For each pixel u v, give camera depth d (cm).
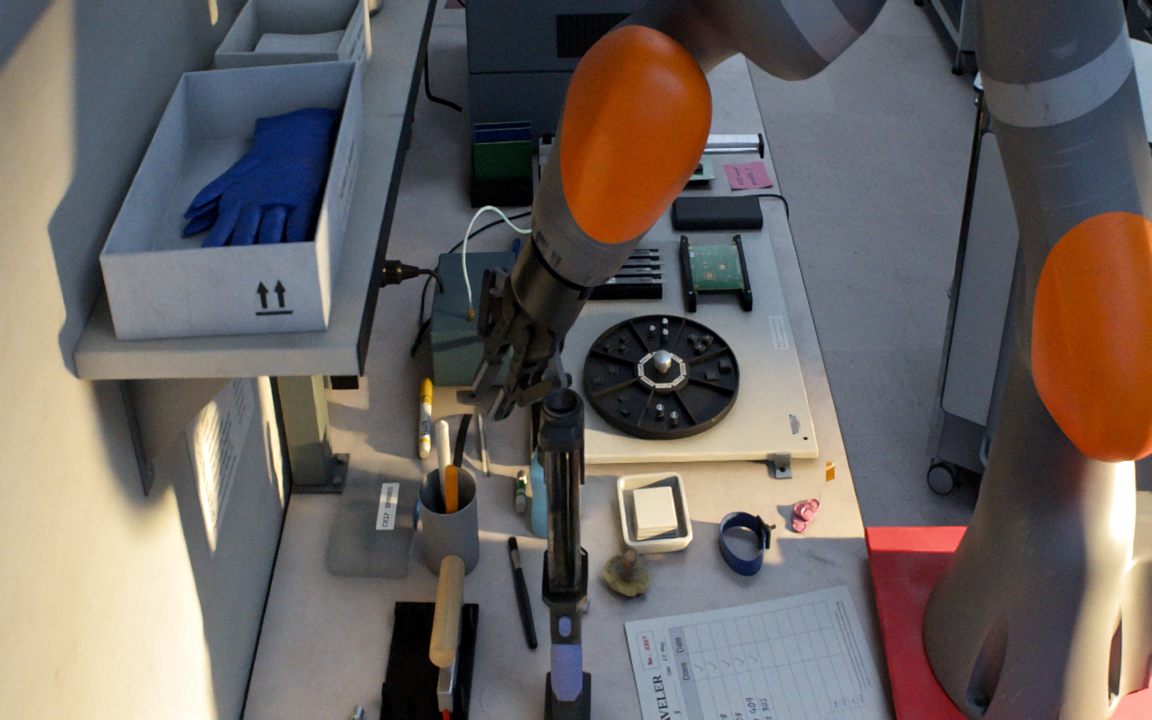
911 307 341.2
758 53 95.1
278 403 148.1
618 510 148.1
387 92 113.3
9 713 72.3
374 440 158.1
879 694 126.3
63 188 83.2
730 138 183.5
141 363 84.9
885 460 294.7
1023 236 98.7
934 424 277.1
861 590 137.5
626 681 129.0
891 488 287.4
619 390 160.3
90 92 88.2
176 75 109.0
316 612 136.5
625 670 130.1
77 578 84.6
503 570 141.1
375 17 126.4
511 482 152.0
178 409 96.7
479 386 120.9
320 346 84.7
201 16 116.5
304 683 129.0
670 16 106.6
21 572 75.2
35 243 78.4
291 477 154.3
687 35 106.7
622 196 101.3
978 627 118.0
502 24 199.5
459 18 256.7
